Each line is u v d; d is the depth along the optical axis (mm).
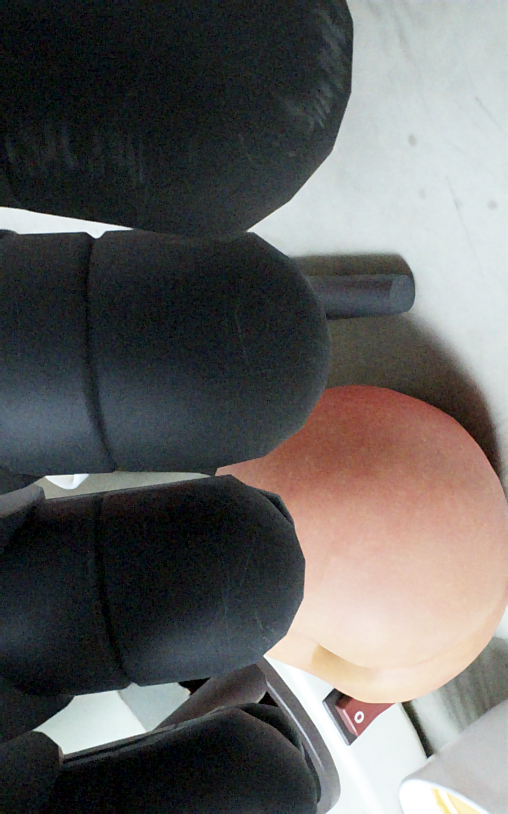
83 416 70
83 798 90
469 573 171
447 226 176
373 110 172
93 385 69
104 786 91
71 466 76
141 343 68
